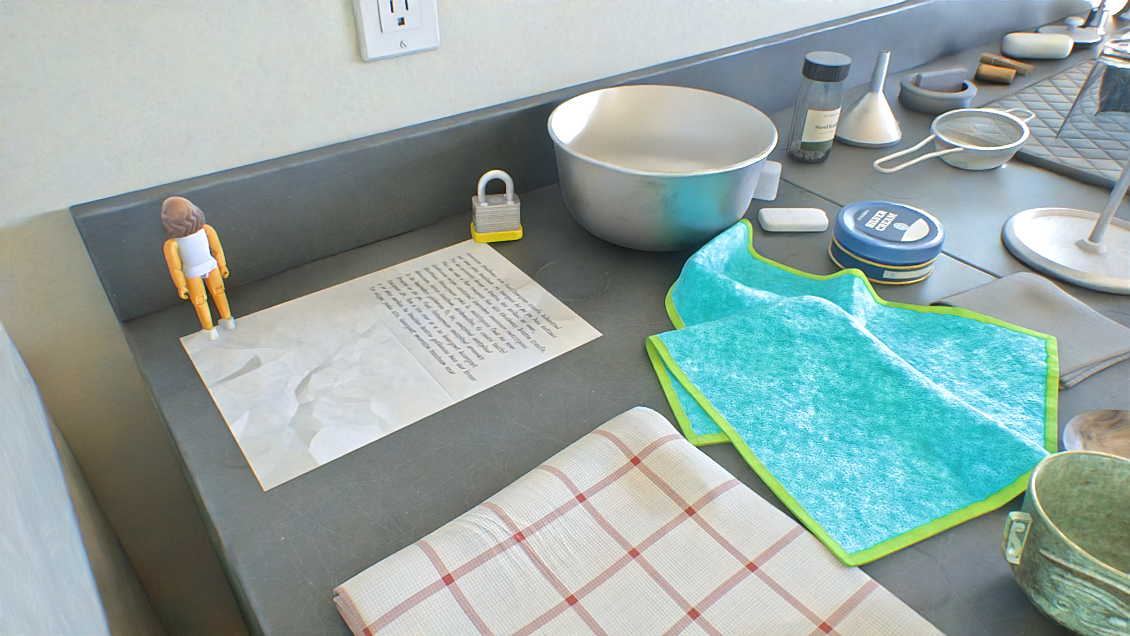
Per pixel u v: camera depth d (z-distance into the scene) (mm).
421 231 683
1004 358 538
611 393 511
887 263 612
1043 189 767
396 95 634
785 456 463
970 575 401
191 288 522
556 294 605
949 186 770
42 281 541
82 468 627
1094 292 618
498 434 478
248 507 430
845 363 521
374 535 415
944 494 441
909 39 1026
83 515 479
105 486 648
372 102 624
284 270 625
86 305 566
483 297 599
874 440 475
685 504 425
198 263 516
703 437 476
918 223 635
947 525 423
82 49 489
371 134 637
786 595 382
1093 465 385
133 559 701
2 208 505
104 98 509
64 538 375
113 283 548
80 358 583
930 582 397
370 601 362
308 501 433
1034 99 954
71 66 490
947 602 388
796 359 524
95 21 486
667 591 383
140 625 526
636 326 572
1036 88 985
